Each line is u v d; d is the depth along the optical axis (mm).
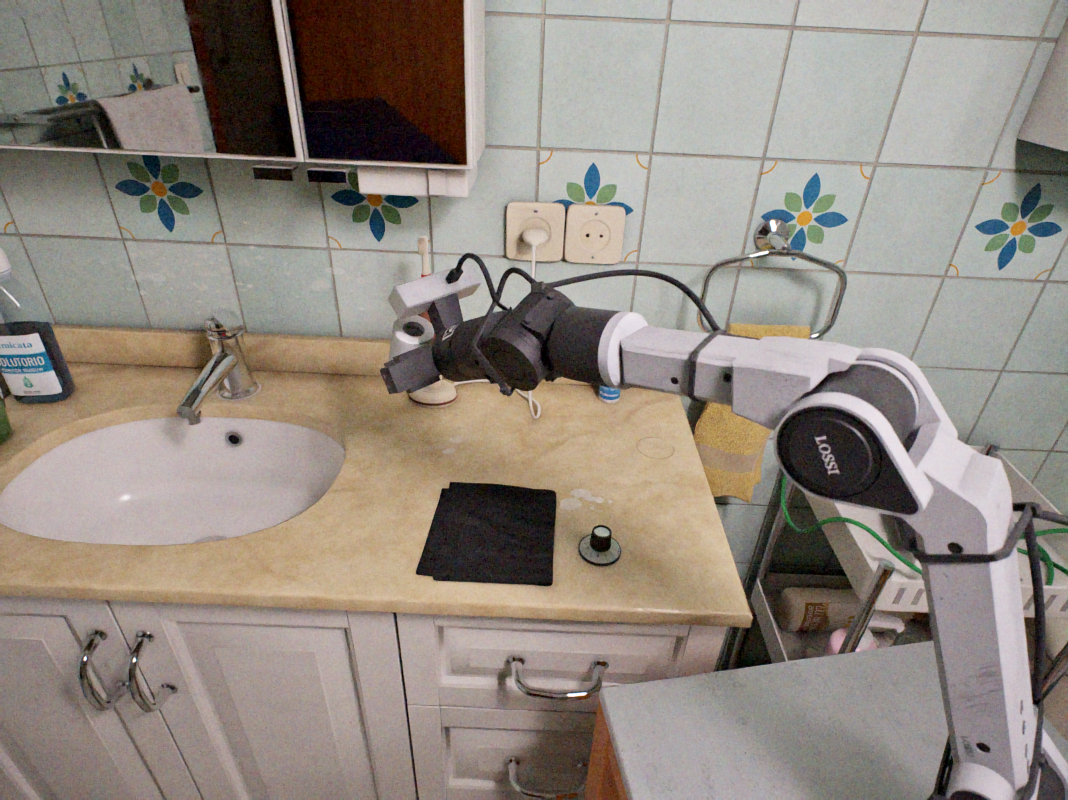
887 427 329
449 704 757
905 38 754
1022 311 938
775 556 1219
